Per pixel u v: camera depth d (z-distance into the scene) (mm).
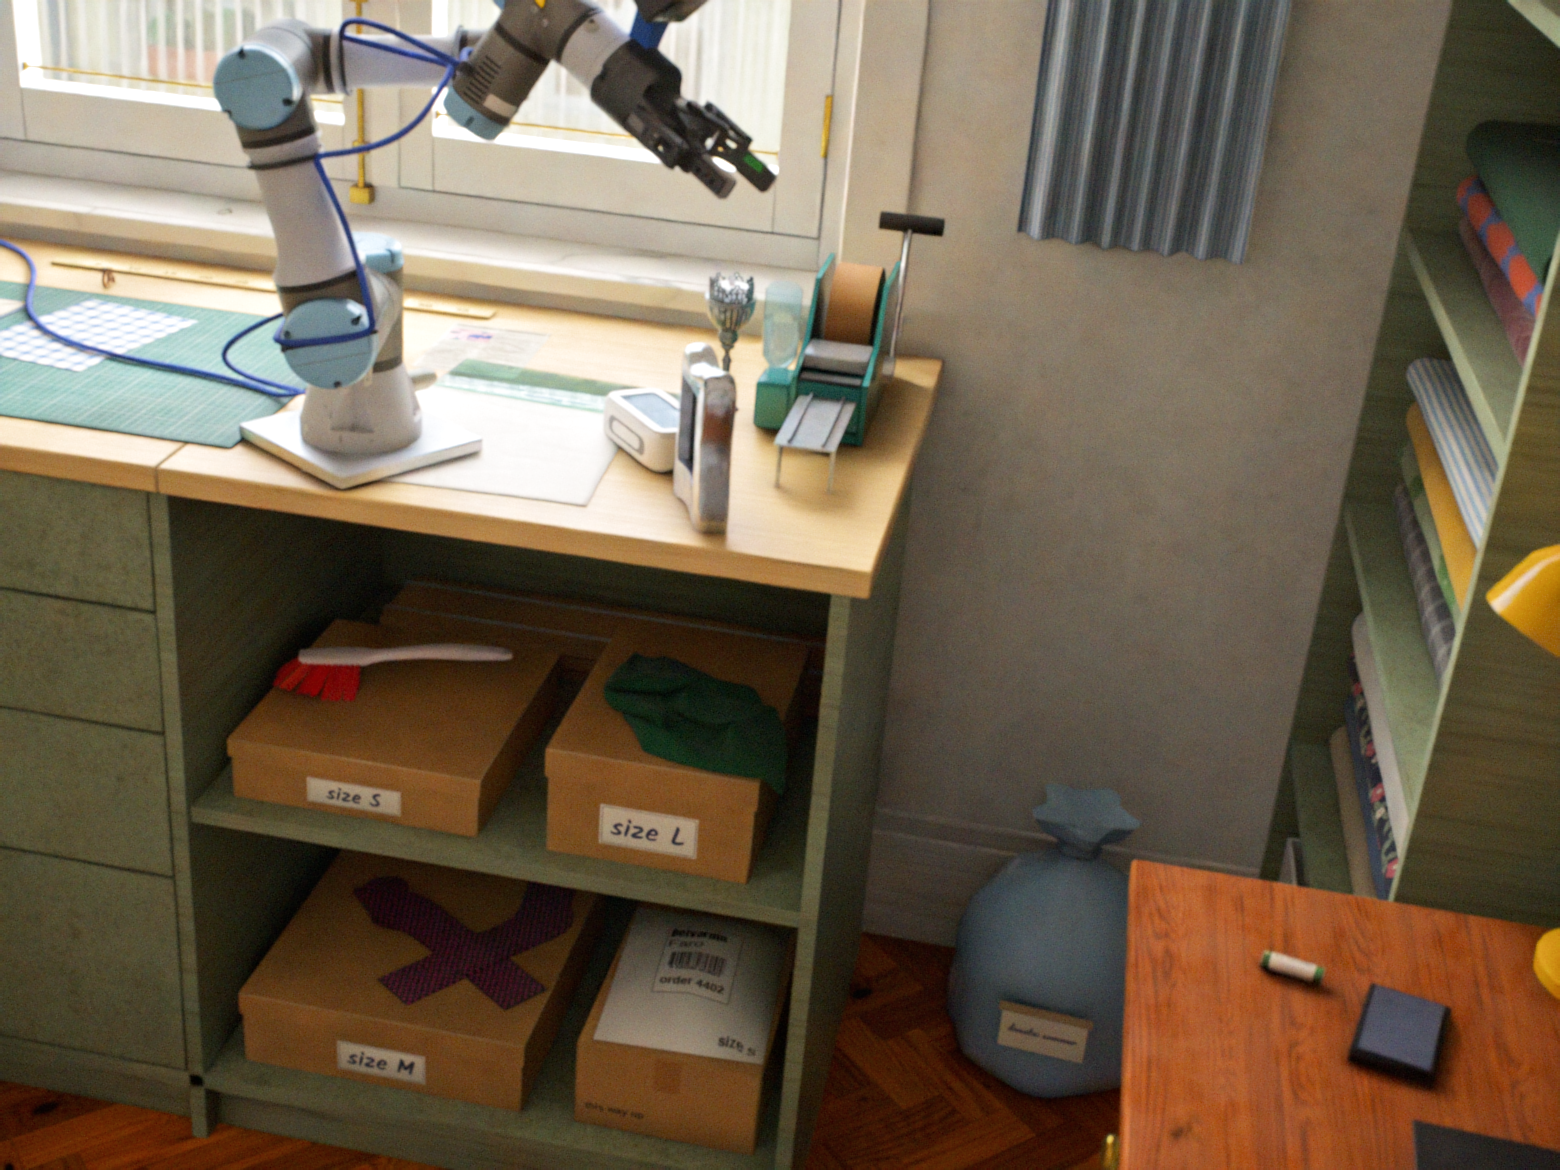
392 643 2391
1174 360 2428
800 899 2091
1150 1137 1379
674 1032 2246
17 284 2446
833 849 2121
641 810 2096
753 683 2251
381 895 2479
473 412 2163
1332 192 2307
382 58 1828
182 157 2693
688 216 2589
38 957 2291
